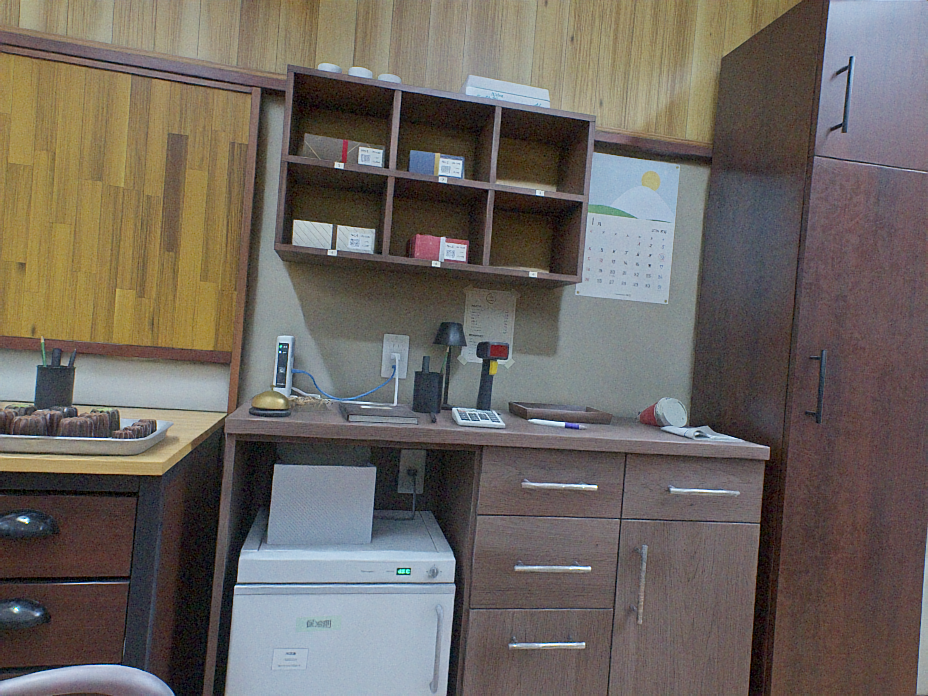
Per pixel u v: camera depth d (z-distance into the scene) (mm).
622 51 1870
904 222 1542
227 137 1633
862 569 1538
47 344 1556
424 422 1408
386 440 1338
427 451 1772
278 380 1548
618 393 1904
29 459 1002
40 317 1555
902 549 1559
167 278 1611
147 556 1061
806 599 1508
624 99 1874
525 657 1388
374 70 1726
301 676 1304
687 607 1464
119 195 1585
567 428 1515
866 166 1518
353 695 1326
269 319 1697
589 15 1847
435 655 1323
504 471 1370
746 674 1498
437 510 1776
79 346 1570
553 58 1828
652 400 1927
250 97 1642
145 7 1610
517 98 1650
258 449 1680
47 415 1107
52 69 1551
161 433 1195
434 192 1658
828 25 1489
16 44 1527
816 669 1517
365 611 1327
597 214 1879
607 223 1886
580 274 1631
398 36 1737
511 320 1832
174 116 1607
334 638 1316
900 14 1527
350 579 1324
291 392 1712
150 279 1603
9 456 1002
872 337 1531
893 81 1528
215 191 1629
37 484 1028
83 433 1065
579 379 1878
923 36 1541
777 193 1599
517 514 1378
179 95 1608
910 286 1550
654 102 1894
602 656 1424
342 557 1328
